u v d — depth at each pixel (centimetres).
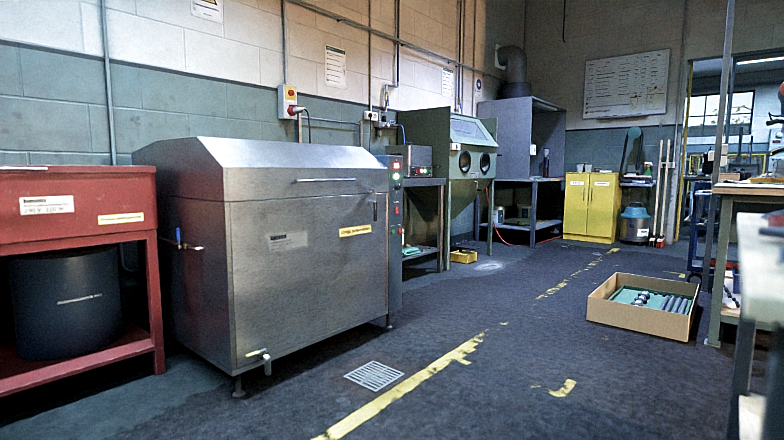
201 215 162.0
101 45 209.4
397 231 228.6
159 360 181.5
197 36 245.8
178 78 239.5
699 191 232.9
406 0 392.0
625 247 490.9
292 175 171.3
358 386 173.6
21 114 187.9
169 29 233.5
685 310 257.1
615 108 534.5
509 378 181.0
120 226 165.3
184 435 140.7
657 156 510.4
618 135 536.3
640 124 519.2
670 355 204.1
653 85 505.3
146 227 172.7
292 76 300.0
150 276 175.9
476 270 374.8
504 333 230.8
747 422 109.2
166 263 189.2
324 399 163.6
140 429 143.7
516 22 580.7
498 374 184.5
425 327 239.0
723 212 207.5
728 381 178.8
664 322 225.9
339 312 198.8
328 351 206.7
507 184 600.4
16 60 185.1
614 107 535.2
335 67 330.5
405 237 420.8
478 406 159.4
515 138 482.3
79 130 205.2
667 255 445.8
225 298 155.2
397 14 377.4
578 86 562.4
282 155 176.8
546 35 583.7
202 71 249.8
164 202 184.4
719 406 159.8
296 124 306.2
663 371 187.7
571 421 150.1
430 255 438.9
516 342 218.9
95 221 158.5
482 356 202.2
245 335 160.2
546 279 345.3
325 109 326.4
